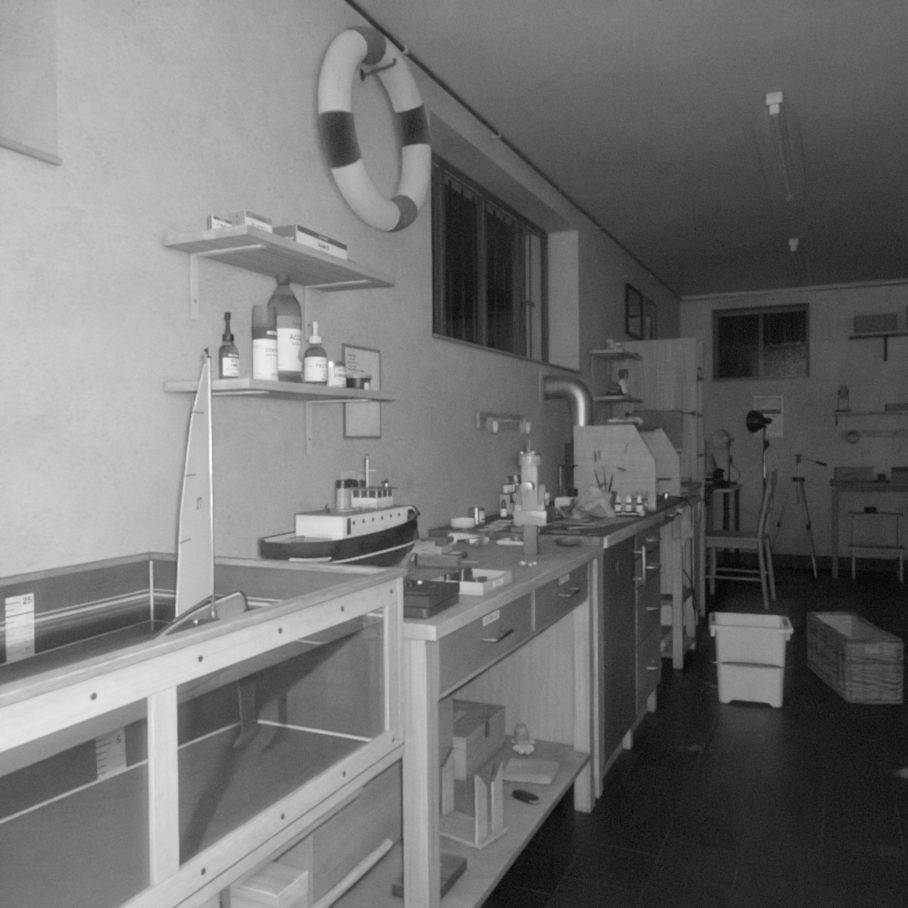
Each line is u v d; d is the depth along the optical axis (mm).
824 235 5195
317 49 2195
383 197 2317
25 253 1399
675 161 3775
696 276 6480
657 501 3766
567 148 3592
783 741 3018
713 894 2013
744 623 3632
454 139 3090
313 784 1130
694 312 7339
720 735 3085
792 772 2739
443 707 2155
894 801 2515
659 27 2540
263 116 1986
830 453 6894
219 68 1843
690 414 4897
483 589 1708
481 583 1705
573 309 4463
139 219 1629
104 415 1550
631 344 5038
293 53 2097
